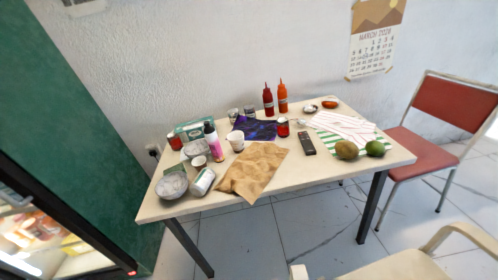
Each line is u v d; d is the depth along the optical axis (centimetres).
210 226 149.3
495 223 116.2
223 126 118.8
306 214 142.9
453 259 105.9
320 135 93.6
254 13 99.1
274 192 73.5
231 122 116.2
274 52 111.1
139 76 109.2
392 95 137.8
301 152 86.4
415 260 73.3
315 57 115.7
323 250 121.2
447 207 128.8
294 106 123.2
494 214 120.2
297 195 157.9
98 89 110.4
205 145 99.3
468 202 128.9
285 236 132.6
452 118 100.8
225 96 122.4
